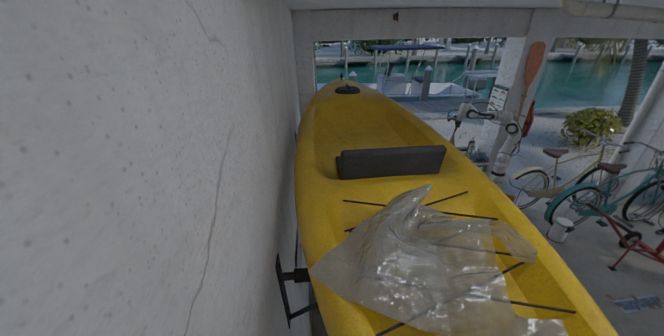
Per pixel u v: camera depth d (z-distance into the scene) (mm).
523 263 518
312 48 2288
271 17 1004
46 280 130
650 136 3091
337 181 841
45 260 130
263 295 608
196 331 285
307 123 1348
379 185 798
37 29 131
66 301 140
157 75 243
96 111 170
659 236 3027
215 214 363
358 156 814
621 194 3533
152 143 231
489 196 730
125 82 199
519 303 441
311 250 586
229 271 401
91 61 167
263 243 647
